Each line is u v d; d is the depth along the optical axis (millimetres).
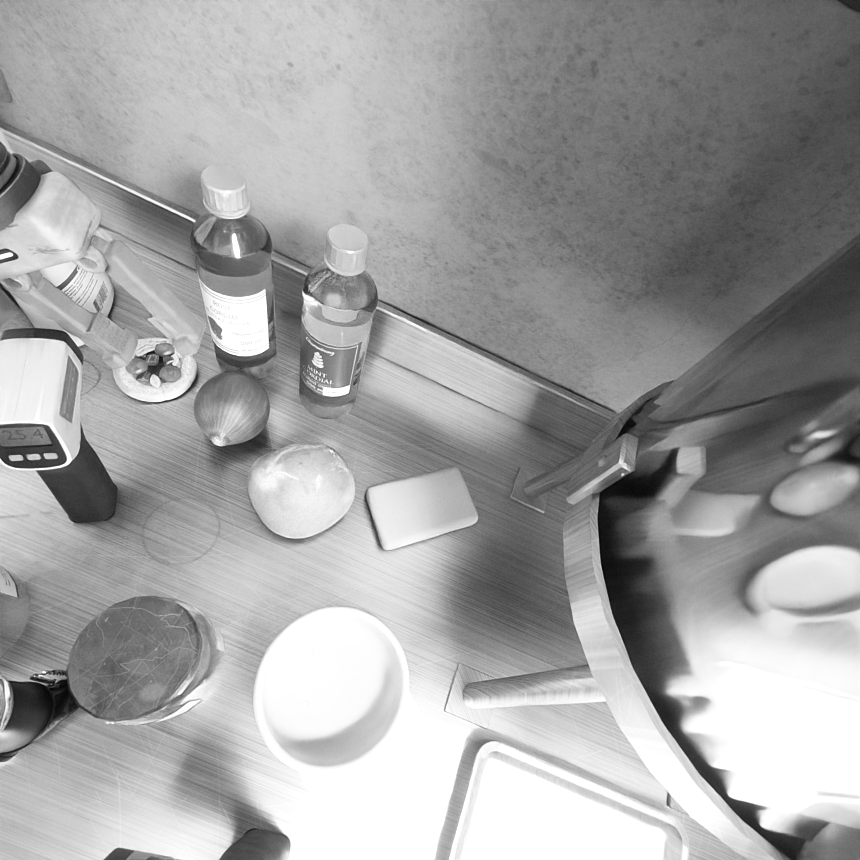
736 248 366
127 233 576
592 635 267
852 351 159
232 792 373
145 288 333
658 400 290
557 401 556
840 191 315
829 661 158
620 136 333
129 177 521
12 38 433
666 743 233
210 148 455
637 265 404
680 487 221
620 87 311
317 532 458
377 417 560
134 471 462
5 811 336
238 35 365
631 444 265
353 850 376
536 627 495
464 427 586
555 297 458
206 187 346
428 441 564
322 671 404
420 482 512
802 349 180
